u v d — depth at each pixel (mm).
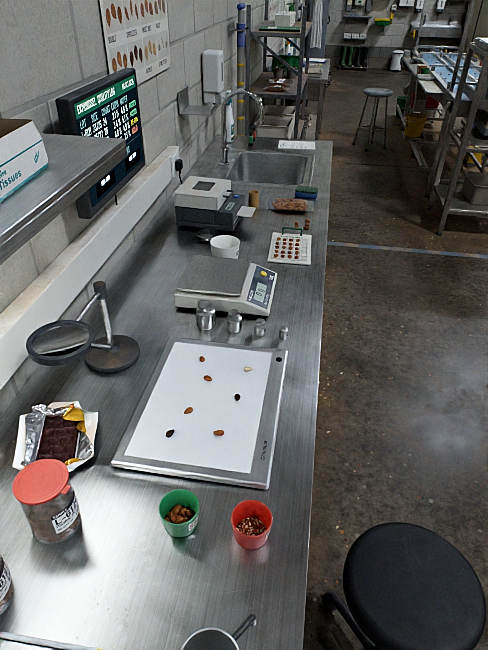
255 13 3873
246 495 933
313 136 5420
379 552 1209
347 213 4279
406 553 1208
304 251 1717
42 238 1182
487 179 4053
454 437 2238
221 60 2439
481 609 1106
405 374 2583
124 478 959
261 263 1667
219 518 893
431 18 9910
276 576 809
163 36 1839
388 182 4920
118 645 724
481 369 2624
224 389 1135
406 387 2502
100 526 877
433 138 6242
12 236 634
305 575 811
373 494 1988
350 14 10090
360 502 1957
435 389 2493
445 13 9824
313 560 1762
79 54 1265
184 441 1008
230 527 879
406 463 2116
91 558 829
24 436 1018
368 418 2325
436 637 1056
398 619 1085
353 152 5712
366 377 2559
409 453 2160
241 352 1245
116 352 1235
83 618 753
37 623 746
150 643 726
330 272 3441
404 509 1935
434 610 1101
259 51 4304
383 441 2213
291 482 958
